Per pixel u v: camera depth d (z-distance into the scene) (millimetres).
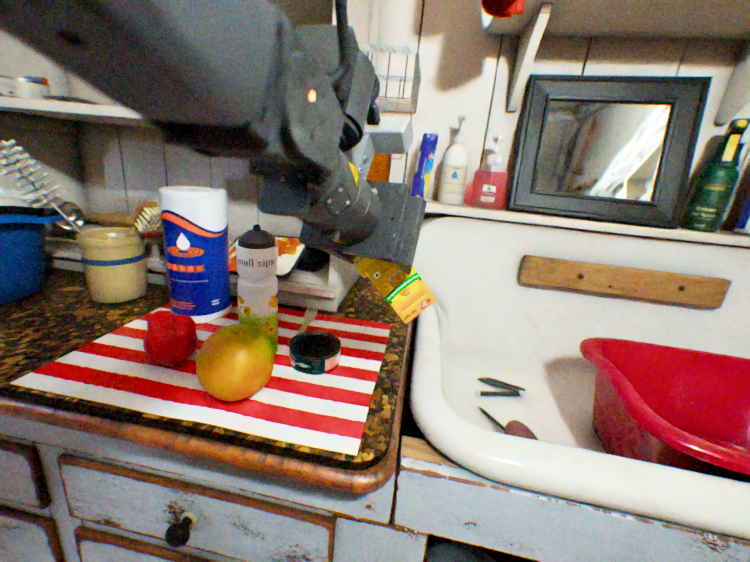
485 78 814
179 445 407
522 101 815
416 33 813
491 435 424
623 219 742
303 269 826
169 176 1012
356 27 615
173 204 576
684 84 709
